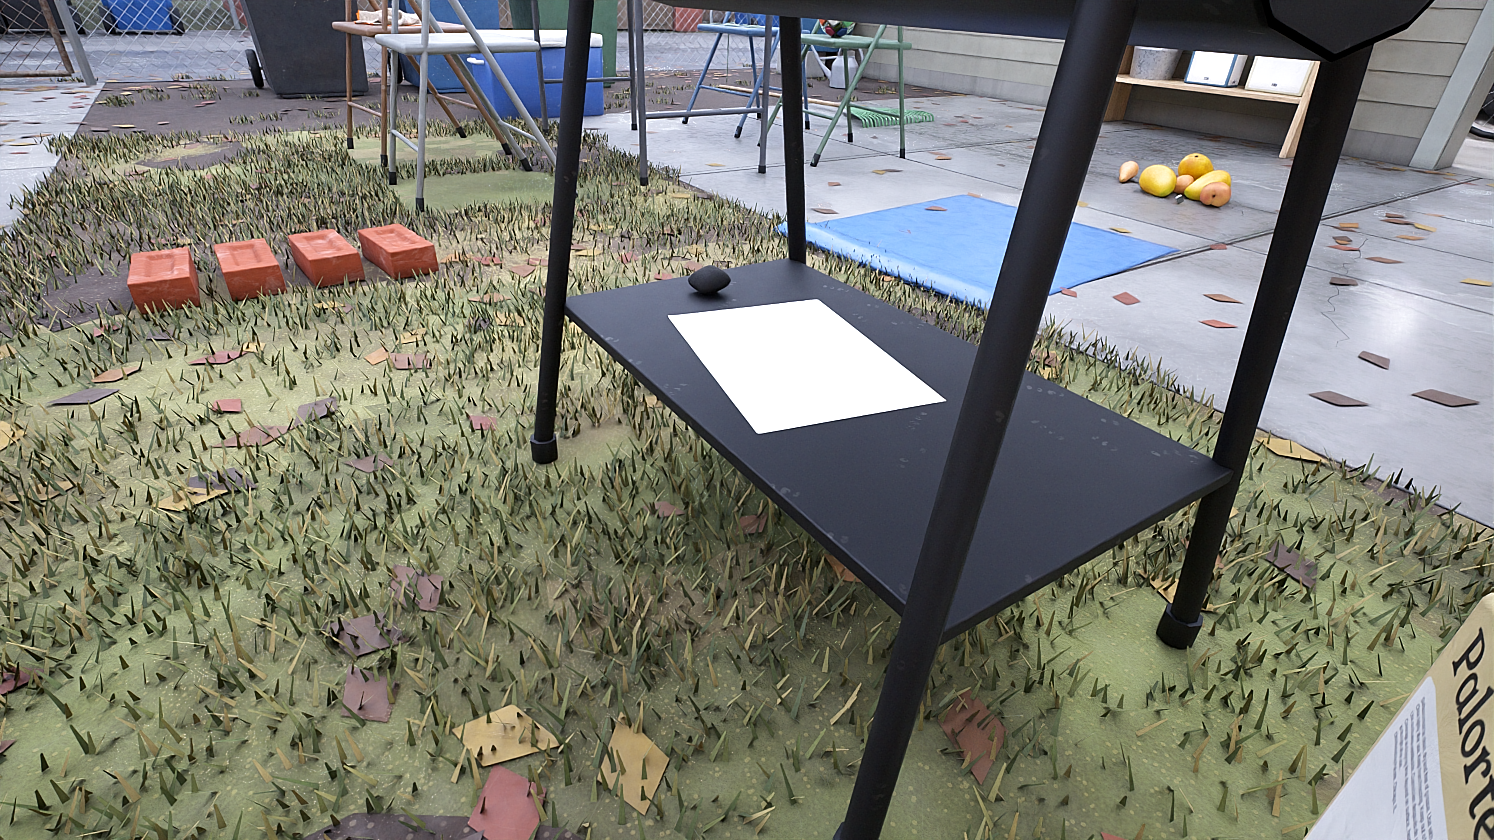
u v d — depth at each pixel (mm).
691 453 1085
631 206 2280
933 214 2313
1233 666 771
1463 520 1009
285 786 621
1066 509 602
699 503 957
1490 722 282
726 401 739
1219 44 405
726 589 830
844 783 641
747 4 705
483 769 641
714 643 774
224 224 1910
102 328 1377
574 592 831
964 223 2235
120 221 1968
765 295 999
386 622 772
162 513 925
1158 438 706
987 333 404
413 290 1555
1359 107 3466
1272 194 2750
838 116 2836
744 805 621
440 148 2939
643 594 831
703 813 613
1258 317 590
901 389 774
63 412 1122
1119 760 671
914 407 742
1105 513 599
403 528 897
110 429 1085
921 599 464
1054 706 718
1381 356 1475
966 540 444
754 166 2853
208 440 1070
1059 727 699
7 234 1786
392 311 1503
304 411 1143
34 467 965
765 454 657
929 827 610
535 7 3001
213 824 591
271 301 1463
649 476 1031
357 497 926
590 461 1058
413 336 1395
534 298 1592
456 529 918
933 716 704
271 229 1916
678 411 733
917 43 5505
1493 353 1517
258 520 911
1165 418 1229
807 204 2374
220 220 1977
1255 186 2864
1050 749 678
